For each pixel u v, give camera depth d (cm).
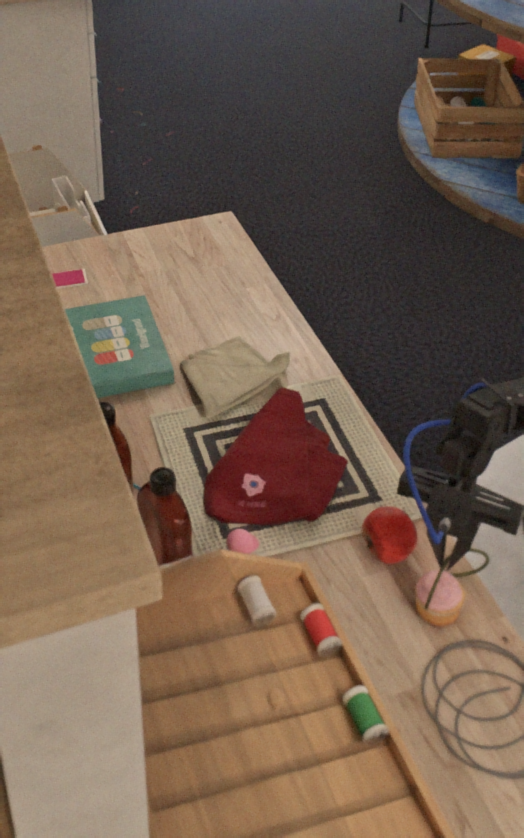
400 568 138.9
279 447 155.2
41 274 74.6
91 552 53.5
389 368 300.6
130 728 59.9
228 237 207.5
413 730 119.4
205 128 428.9
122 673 57.1
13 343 67.9
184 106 446.4
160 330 181.8
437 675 125.4
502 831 109.9
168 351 176.9
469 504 118.7
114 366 169.1
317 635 124.4
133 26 524.2
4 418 61.9
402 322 319.2
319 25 528.7
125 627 55.3
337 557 140.3
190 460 154.9
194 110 443.2
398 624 131.4
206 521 145.0
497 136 393.9
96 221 325.1
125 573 52.4
